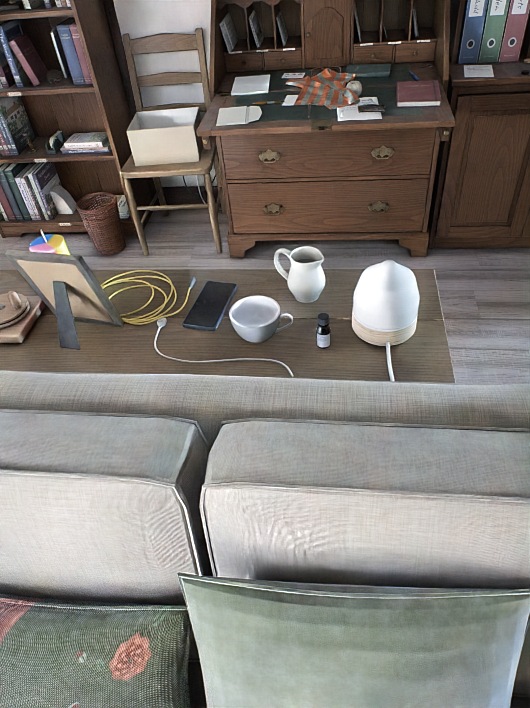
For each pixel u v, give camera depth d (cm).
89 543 73.7
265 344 101.1
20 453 72.3
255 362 97.8
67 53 235.0
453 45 214.7
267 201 244.5
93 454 71.2
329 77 216.3
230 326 105.9
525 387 78.7
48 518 72.2
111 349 103.8
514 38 208.5
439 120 177.2
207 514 69.8
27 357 104.2
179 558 75.3
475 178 230.1
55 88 241.9
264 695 65.9
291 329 103.7
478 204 238.1
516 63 212.1
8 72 247.8
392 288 89.7
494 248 254.4
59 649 75.4
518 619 62.5
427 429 71.2
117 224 287.1
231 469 67.6
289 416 78.9
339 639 63.5
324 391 80.9
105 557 75.0
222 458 69.4
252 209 248.2
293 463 67.3
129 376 87.6
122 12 243.6
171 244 281.8
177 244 281.3
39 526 73.3
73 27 227.3
